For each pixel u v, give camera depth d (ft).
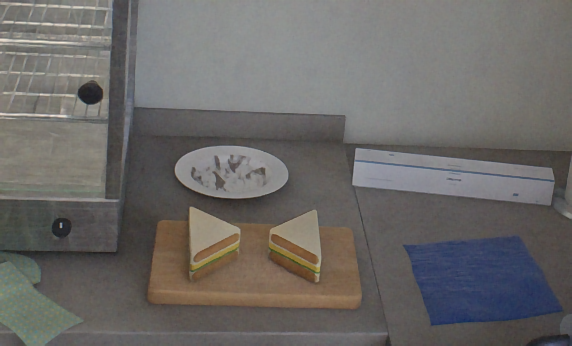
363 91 7.447
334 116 7.431
